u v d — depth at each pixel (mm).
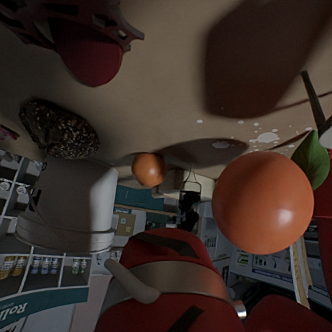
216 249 3535
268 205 101
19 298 1024
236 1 54
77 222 281
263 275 3382
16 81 117
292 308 178
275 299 197
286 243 105
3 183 1085
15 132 244
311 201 102
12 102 150
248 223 108
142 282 65
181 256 81
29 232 240
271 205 100
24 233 241
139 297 53
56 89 127
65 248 254
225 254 3801
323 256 161
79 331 1606
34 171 1655
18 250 1125
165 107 139
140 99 133
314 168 132
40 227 244
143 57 91
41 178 297
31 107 140
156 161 239
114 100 138
